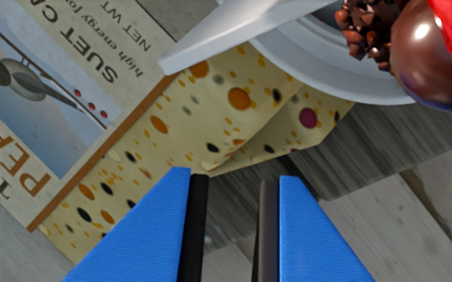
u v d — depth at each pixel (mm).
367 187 553
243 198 405
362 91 188
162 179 121
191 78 287
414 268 555
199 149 300
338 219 539
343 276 107
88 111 316
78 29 299
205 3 292
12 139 344
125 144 316
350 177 369
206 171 306
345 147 363
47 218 359
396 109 343
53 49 309
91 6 291
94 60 303
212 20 168
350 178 370
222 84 285
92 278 104
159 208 116
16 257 440
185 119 297
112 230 111
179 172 123
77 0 293
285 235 113
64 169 338
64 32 303
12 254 439
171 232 112
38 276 442
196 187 122
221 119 289
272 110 290
